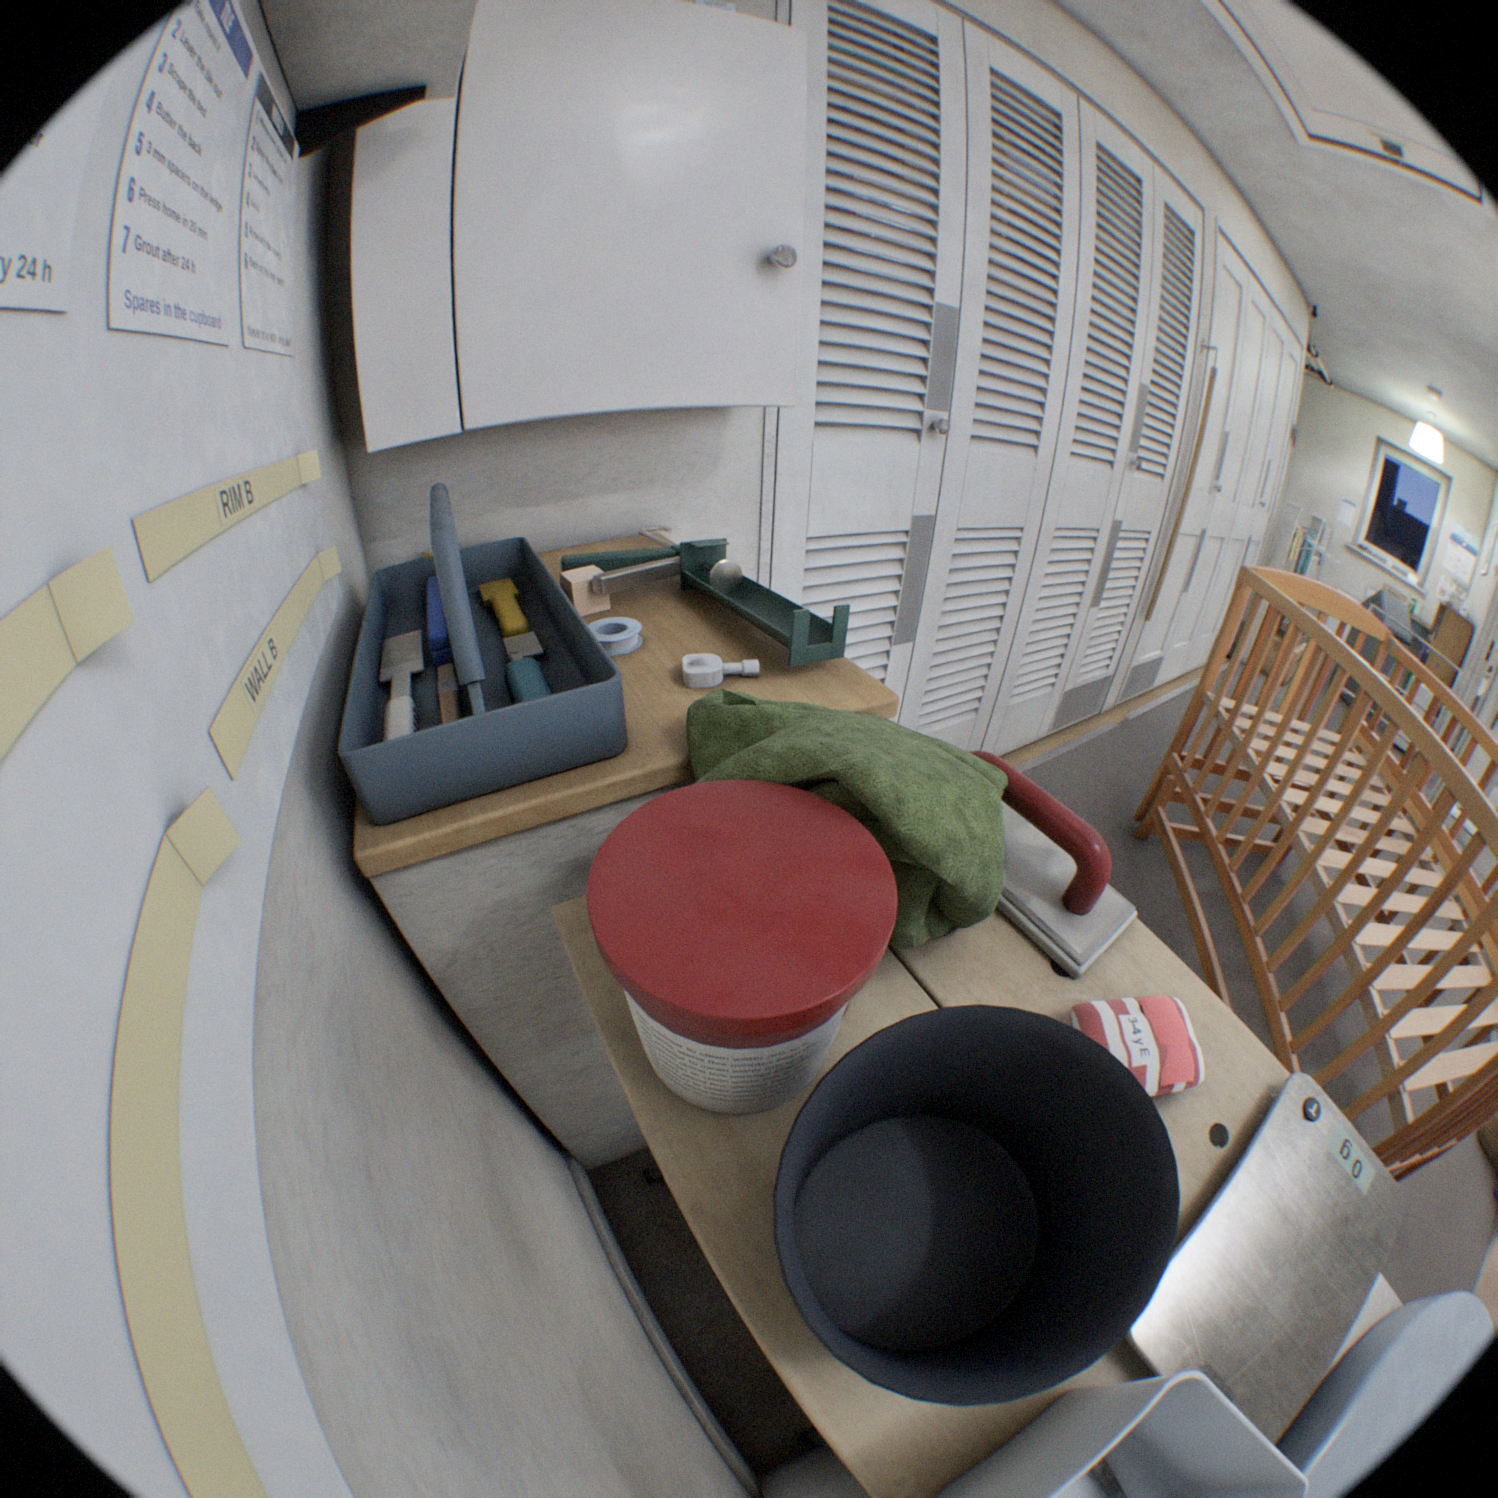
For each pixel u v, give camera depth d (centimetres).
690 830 23.6
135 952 8.5
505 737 33.3
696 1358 56.2
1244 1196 16.5
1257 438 163.2
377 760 29.7
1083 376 104.1
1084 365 101.7
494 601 55.6
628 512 80.4
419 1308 14.4
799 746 26.1
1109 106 51.0
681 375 56.5
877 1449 11.6
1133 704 212.2
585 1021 53.1
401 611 59.2
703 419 76.6
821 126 50.1
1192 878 134.0
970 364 89.2
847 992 18.2
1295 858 137.4
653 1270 68.2
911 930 28.8
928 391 89.5
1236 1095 22.9
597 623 52.4
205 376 14.5
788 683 47.0
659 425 74.3
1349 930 56.3
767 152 41.1
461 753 32.3
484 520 70.8
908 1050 20.3
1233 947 113.4
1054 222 74.8
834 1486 28.7
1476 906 48.3
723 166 41.0
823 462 90.0
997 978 31.8
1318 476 272.4
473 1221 26.7
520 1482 9.2
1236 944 114.0
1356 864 57.9
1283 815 82.7
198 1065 9.5
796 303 55.9
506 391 49.1
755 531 92.3
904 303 77.8
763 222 47.5
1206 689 119.9
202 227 9.2
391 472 60.4
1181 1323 12.3
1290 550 228.4
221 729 16.9
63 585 6.9
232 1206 7.7
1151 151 61.3
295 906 22.6
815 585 106.7
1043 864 37.4
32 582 5.7
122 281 5.7
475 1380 13.7
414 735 30.2
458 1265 20.7
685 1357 56.2
